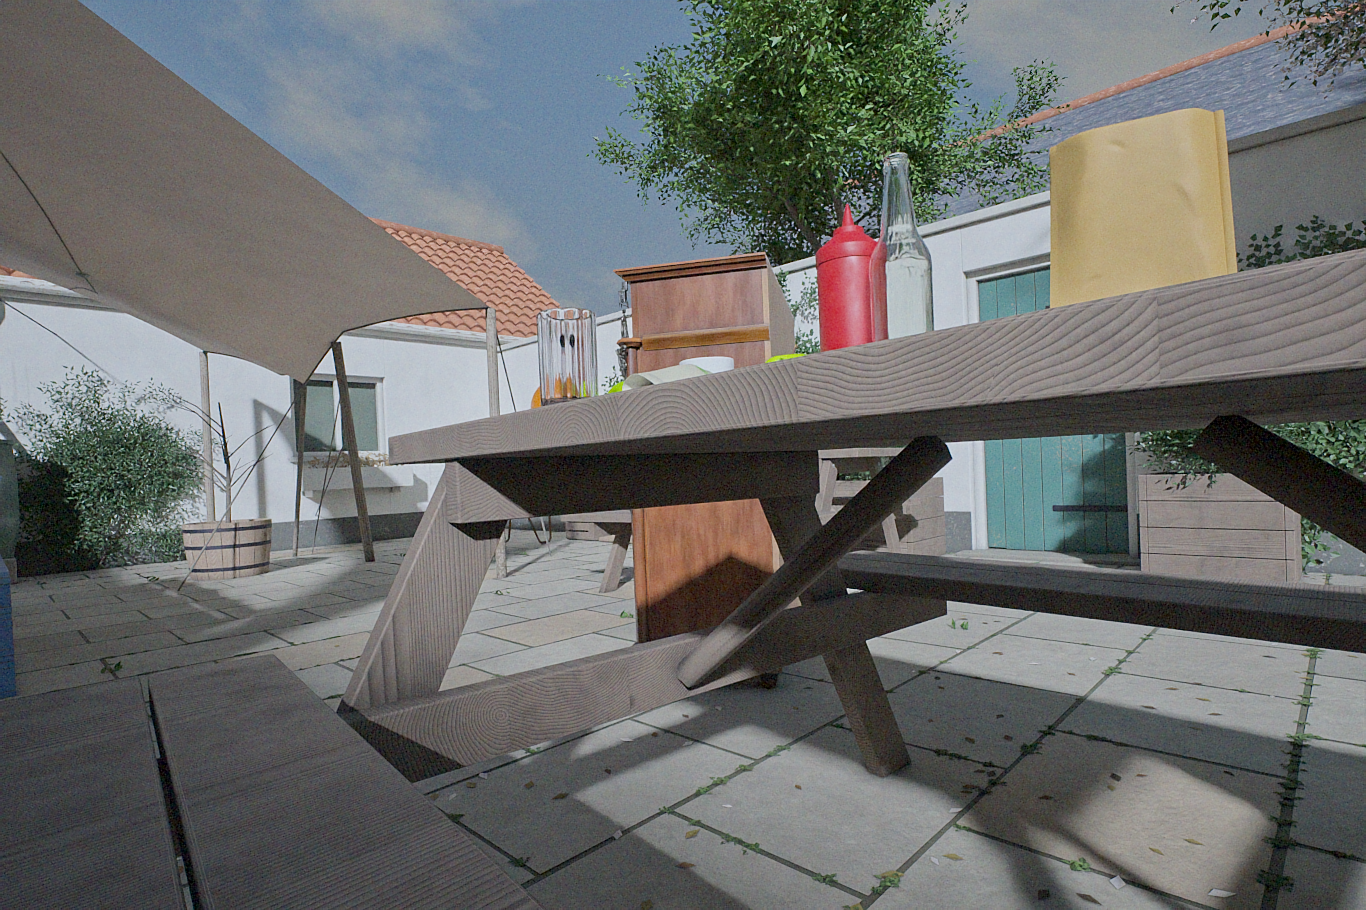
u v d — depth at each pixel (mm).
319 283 4512
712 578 2144
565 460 959
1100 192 715
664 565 2181
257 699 736
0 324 5844
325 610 3751
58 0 1873
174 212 3538
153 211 3554
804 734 1758
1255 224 3772
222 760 574
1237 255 3771
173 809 553
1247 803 1321
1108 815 1300
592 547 6393
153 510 6491
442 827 450
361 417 8152
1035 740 1662
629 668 1022
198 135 2606
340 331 5615
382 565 5669
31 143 2914
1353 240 3438
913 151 7801
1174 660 2237
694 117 6549
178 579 5309
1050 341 314
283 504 7382
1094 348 300
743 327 2091
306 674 2498
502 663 2544
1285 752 1533
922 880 1124
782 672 2289
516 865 1212
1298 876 1090
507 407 9010
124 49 2078
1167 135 685
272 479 7311
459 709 858
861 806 1376
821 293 823
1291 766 1460
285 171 2828
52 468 5994
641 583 2180
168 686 798
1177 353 277
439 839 435
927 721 1808
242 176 2951
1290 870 1106
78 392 6146
